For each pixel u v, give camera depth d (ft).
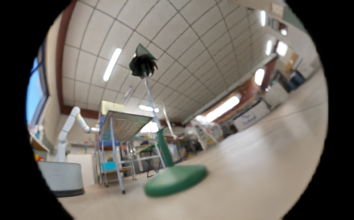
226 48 11.145
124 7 4.286
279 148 0.662
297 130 0.627
